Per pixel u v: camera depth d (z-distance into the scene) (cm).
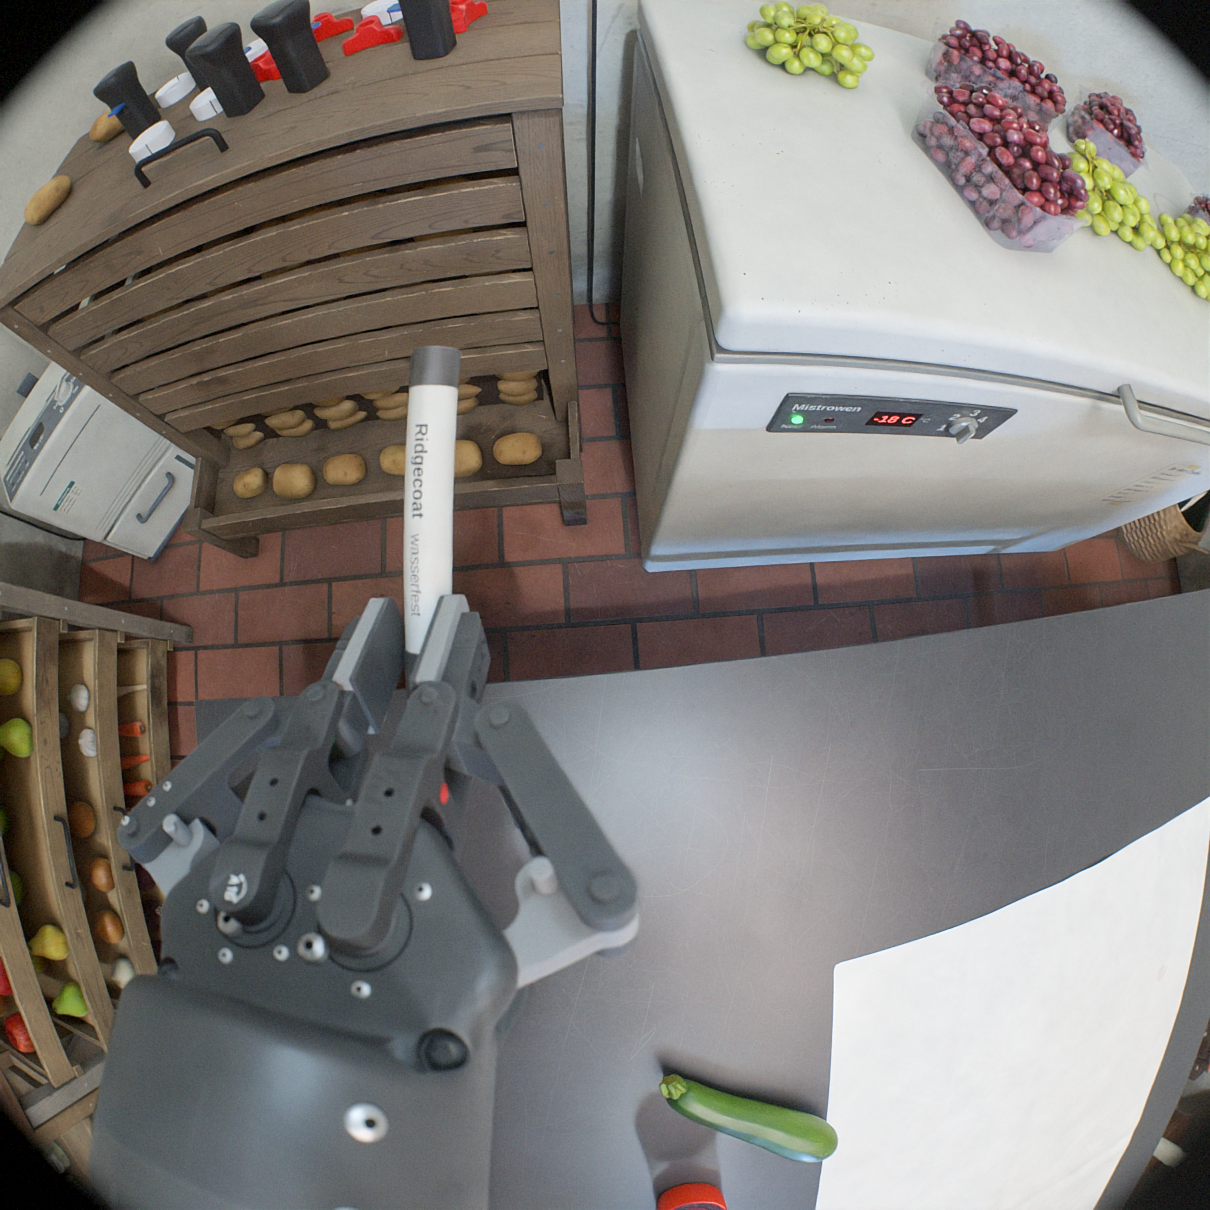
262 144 36.1
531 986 41.1
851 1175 36.9
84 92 33.1
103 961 74.2
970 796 44.1
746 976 41.5
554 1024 40.5
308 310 64.8
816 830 43.6
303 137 36.0
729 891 42.7
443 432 16.3
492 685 44.9
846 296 34.0
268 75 37.7
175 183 35.7
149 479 98.0
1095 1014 39.5
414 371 15.9
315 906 9.4
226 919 8.6
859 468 63.0
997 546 108.8
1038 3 32.5
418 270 60.6
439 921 9.3
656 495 81.3
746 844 43.4
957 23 32.0
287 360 73.5
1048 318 34.9
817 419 49.2
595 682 45.1
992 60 33.3
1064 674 45.9
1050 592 119.8
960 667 45.8
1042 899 42.2
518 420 105.7
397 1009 7.9
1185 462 54.6
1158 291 37.2
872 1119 38.5
